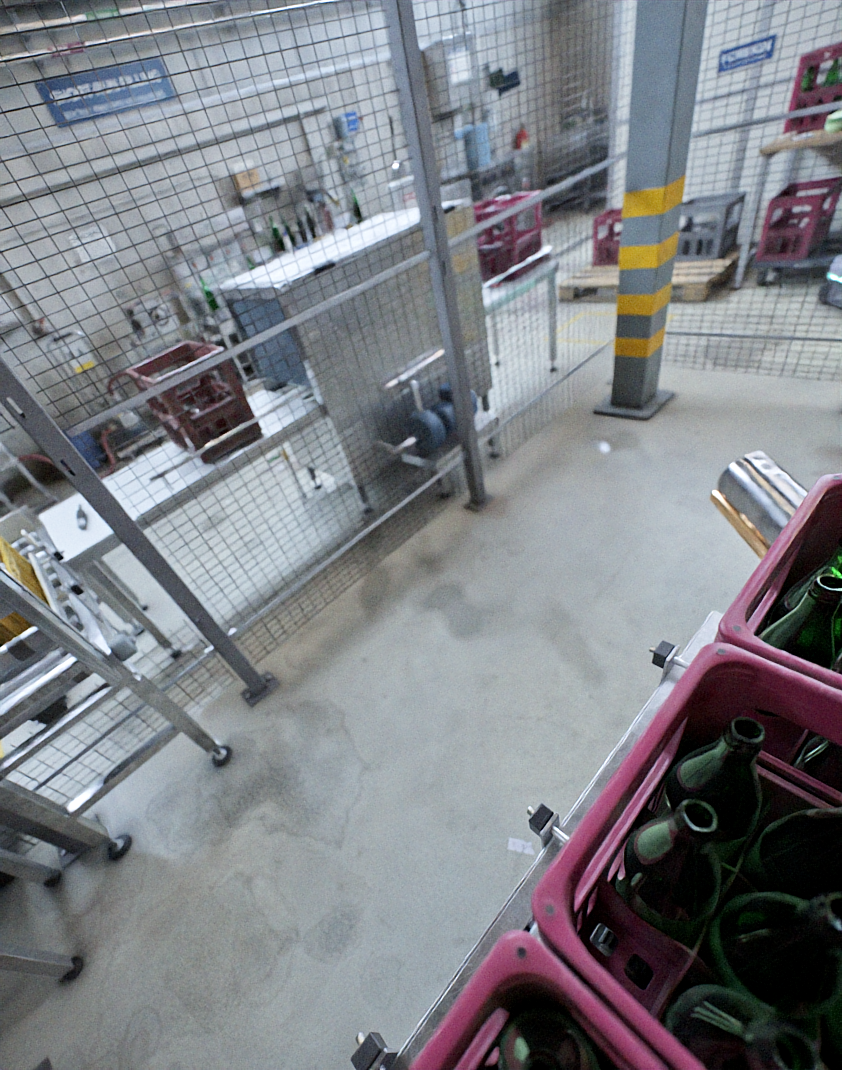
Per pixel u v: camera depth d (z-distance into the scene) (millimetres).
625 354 2417
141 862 1455
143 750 1419
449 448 2333
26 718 1154
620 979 537
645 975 649
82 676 1206
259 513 2808
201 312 4394
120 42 3402
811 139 2707
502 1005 360
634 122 1836
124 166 3758
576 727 1419
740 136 3309
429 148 1418
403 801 1389
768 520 1358
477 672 1643
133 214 3907
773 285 3296
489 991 304
